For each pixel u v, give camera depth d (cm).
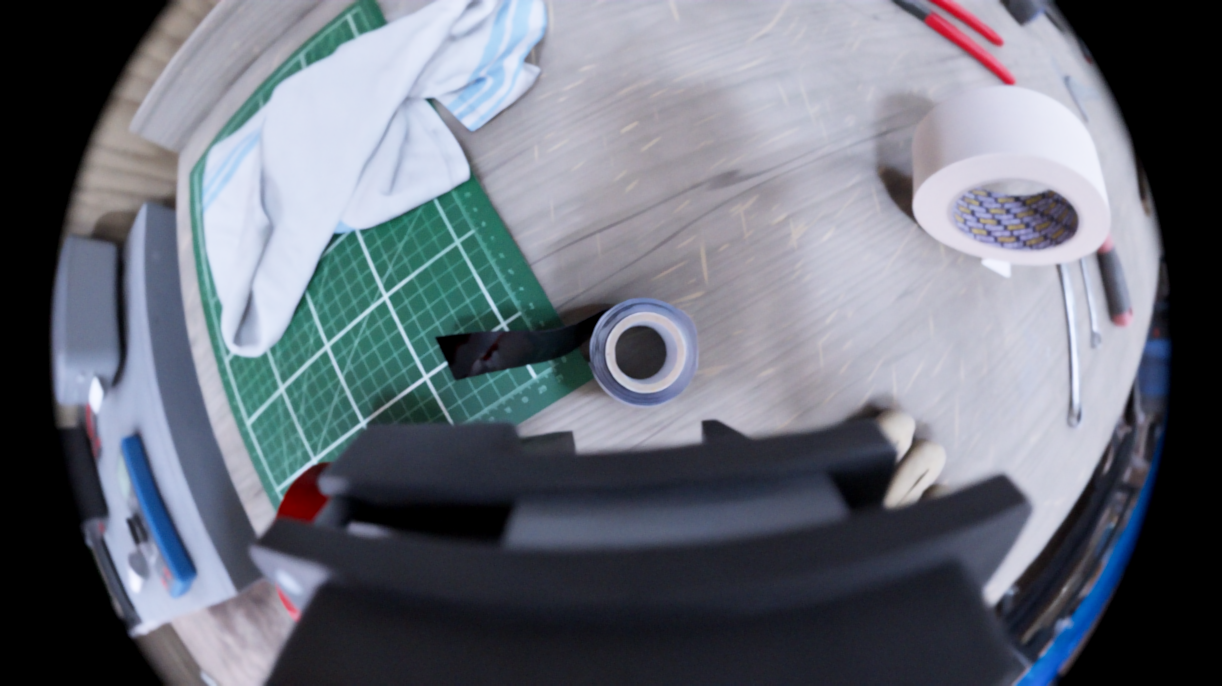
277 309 18.5
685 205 19.0
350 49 18.1
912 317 18.3
